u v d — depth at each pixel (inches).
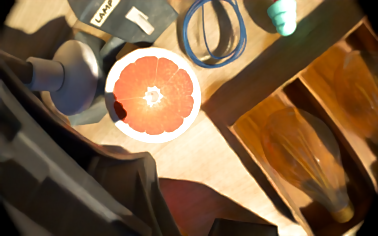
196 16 9.06
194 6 8.74
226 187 8.92
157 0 7.63
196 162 9.49
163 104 8.06
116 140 11.62
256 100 8.16
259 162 7.07
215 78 8.86
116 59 11.07
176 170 9.98
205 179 9.34
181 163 9.84
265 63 7.92
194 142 9.47
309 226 6.99
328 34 6.82
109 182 2.82
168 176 10.21
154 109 8.05
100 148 2.20
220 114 8.85
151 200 3.95
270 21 7.71
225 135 8.81
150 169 4.64
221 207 9.07
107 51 9.66
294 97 7.40
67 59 8.70
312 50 7.12
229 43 8.50
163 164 10.30
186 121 8.26
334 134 6.83
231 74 8.54
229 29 8.46
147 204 3.08
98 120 11.70
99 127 12.19
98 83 9.12
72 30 13.00
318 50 7.03
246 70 8.26
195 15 9.08
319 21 6.91
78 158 2.05
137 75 7.77
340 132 5.97
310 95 6.47
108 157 2.36
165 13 8.61
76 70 8.65
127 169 3.54
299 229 7.61
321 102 6.03
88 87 8.82
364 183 6.34
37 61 7.50
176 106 8.13
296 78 6.61
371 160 6.22
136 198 3.28
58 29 12.47
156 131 8.19
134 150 11.07
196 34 9.12
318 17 6.91
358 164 6.15
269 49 7.82
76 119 10.05
